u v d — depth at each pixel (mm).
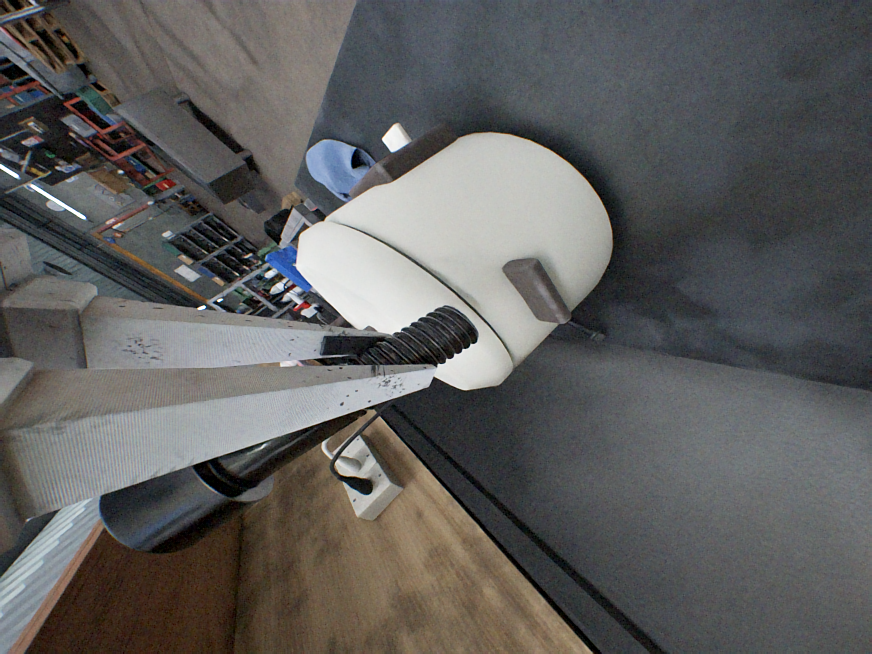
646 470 308
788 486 246
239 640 400
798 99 151
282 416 72
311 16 1121
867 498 221
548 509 327
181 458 60
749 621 206
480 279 202
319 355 119
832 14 126
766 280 236
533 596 277
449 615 299
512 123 251
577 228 234
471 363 226
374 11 240
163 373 61
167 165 6468
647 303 336
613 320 401
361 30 261
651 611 232
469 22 208
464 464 431
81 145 5214
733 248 230
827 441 255
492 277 205
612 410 378
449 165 229
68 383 51
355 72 305
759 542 231
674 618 224
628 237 278
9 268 82
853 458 240
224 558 502
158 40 1982
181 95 2461
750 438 284
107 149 4982
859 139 150
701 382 348
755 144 174
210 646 379
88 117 4781
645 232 263
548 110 226
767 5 133
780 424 280
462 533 356
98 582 365
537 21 185
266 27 1304
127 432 50
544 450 384
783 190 184
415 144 239
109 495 86
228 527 565
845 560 205
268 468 101
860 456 239
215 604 427
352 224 214
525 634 259
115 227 8643
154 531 84
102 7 2059
